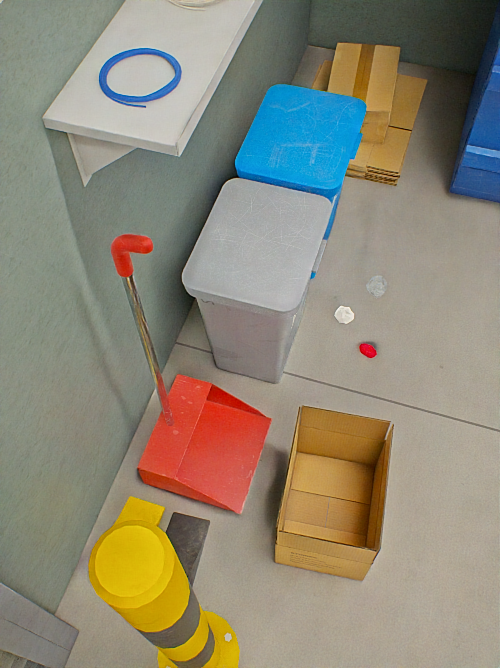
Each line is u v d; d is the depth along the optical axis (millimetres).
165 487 1717
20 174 983
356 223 2207
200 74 1043
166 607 808
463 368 1908
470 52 2529
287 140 1752
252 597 1591
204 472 1756
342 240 2170
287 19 2289
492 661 1506
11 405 1131
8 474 1183
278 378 1862
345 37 2641
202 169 1806
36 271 1098
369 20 2551
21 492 1250
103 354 1465
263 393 1881
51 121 998
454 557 1629
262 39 2051
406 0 2442
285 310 1483
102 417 1556
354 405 1854
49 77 992
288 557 1557
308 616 1566
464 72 2604
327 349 1952
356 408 1849
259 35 2008
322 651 1525
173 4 1145
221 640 1536
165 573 750
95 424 1525
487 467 1749
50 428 1301
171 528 1658
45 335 1184
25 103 950
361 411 1844
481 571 1610
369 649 1525
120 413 1669
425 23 2491
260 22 1983
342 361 1930
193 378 1781
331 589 1597
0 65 875
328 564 1534
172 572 758
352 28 2600
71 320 1269
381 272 2097
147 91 1024
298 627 1554
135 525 776
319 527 1669
